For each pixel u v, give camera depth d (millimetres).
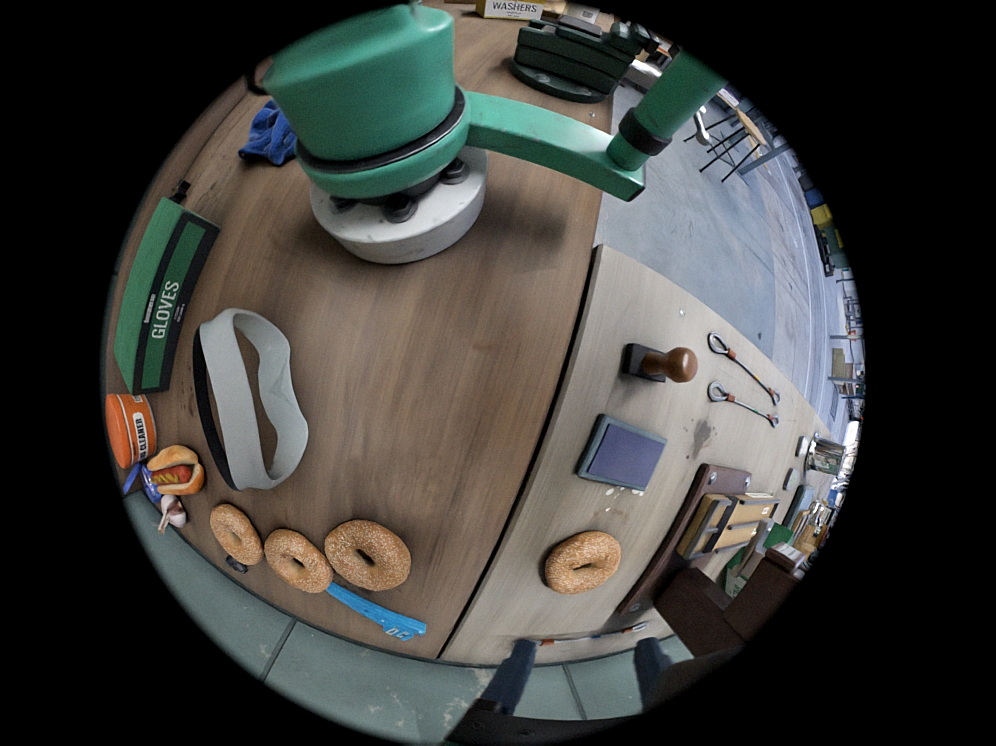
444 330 207
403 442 209
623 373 220
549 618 234
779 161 1286
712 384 226
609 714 112
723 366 232
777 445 257
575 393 218
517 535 222
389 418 207
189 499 190
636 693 144
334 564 182
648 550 238
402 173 108
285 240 190
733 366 234
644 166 120
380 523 212
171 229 109
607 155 118
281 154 172
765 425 248
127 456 109
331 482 206
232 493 197
